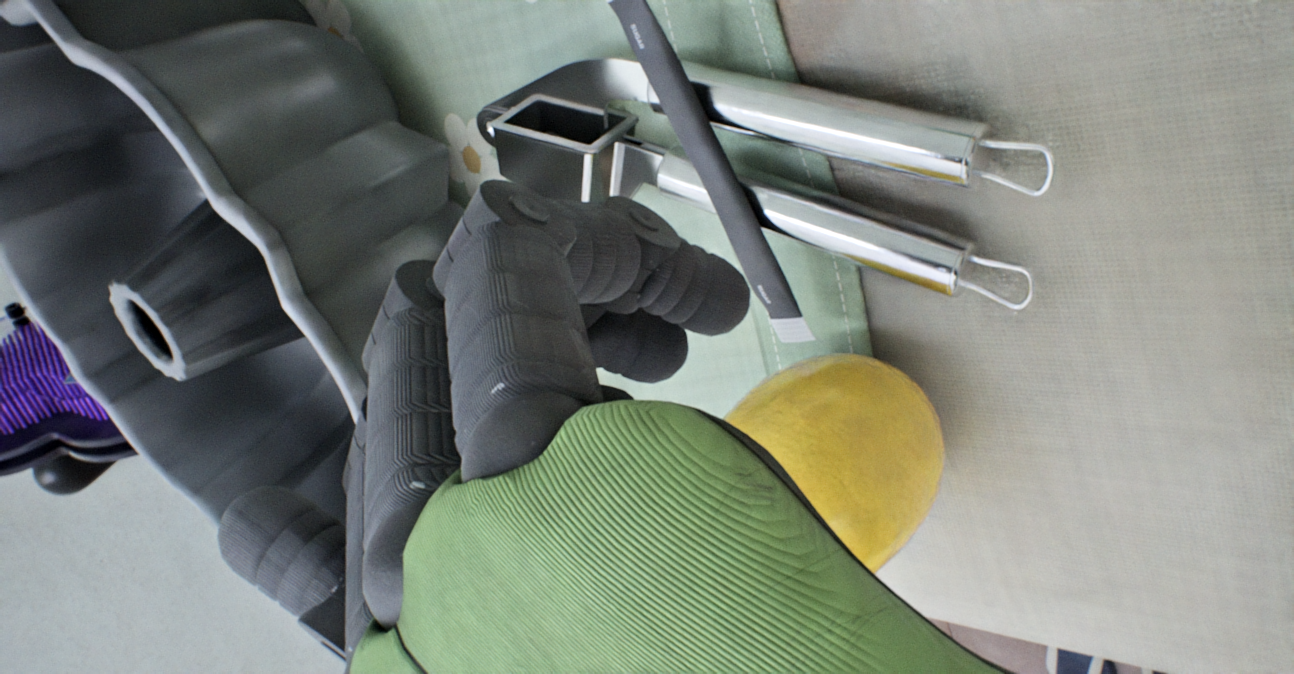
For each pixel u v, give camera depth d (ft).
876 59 0.822
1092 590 0.982
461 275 0.449
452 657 0.358
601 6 0.964
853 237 0.858
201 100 0.982
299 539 0.541
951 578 1.098
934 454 0.881
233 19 1.109
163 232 1.654
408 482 0.404
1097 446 0.886
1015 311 0.864
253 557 0.541
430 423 0.433
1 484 5.353
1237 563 0.863
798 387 0.881
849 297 0.963
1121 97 0.717
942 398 0.967
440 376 0.459
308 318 0.982
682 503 0.329
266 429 1.651
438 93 1.194
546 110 1.011
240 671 6.244
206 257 1.262
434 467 0.412
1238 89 0.668
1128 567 0.939
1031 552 1.003
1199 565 0.888
